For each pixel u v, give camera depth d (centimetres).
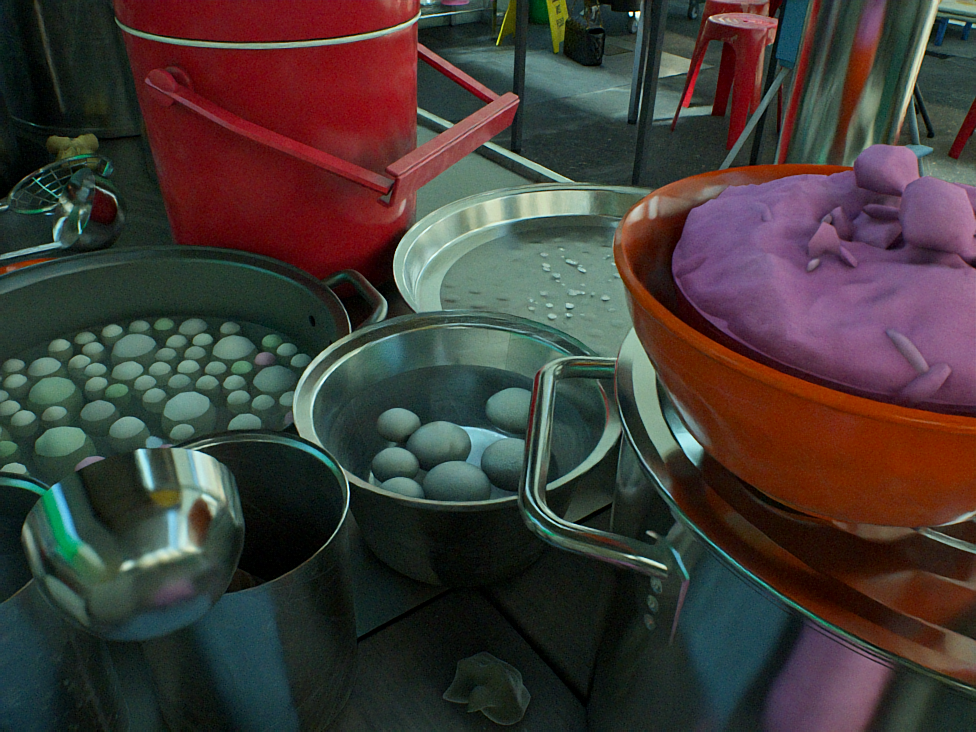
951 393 17.6
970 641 20.2
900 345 17.8
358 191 66.3
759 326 19.2
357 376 49.5
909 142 351.4
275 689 34.8
